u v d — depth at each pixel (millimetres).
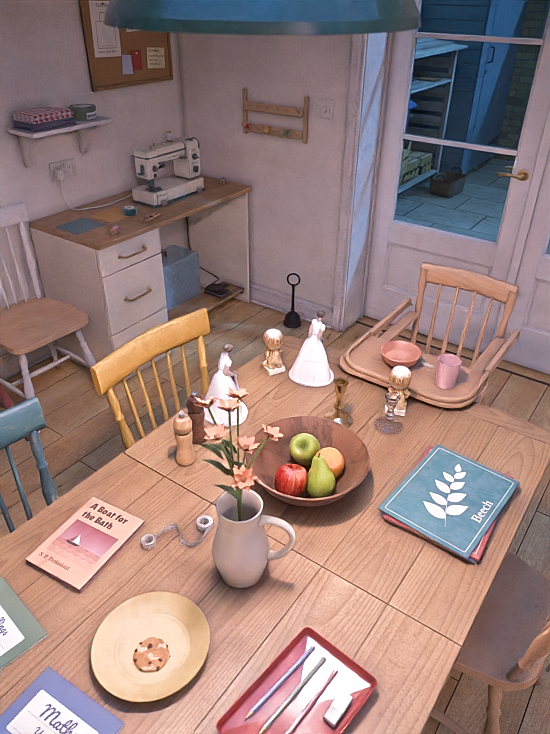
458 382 1738
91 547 1242
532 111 2650
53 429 2754
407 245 3306
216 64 3229
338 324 3525
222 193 3300
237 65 3155
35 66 2691
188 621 1105
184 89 3431
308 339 1732
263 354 1911
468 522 1296
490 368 1773
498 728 1421
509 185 2857
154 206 3076
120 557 1238
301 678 1019
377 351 1879
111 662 1039
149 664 1033
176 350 3347
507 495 1366
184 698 997
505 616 1470
